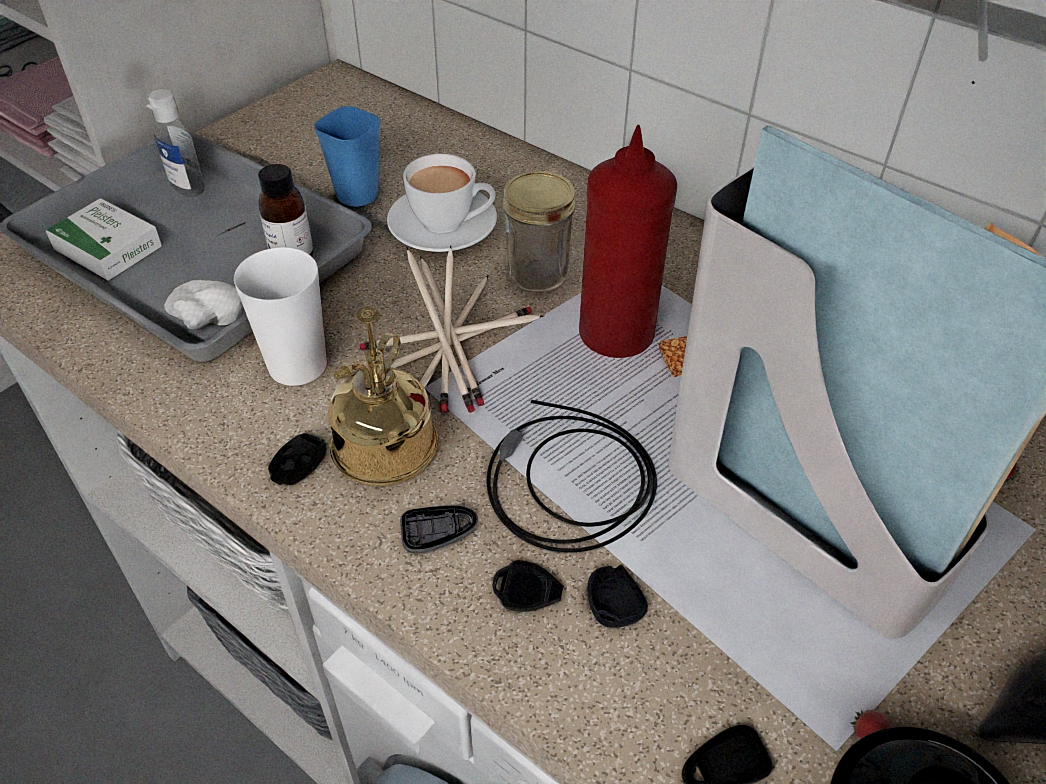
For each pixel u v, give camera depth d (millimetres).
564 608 755
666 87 1034
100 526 1414
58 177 1362
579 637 737
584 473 849
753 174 646
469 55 1199
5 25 1602
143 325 965
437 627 743
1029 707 662
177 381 927
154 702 1665
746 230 616
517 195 955
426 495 832
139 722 1640
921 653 728
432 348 951
